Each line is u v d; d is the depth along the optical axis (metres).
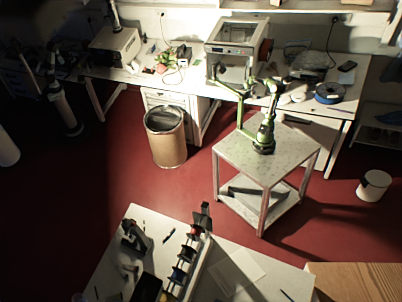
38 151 4.741
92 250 3.598
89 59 4.400
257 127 2.903
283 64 3.255
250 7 2.913
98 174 4.198
